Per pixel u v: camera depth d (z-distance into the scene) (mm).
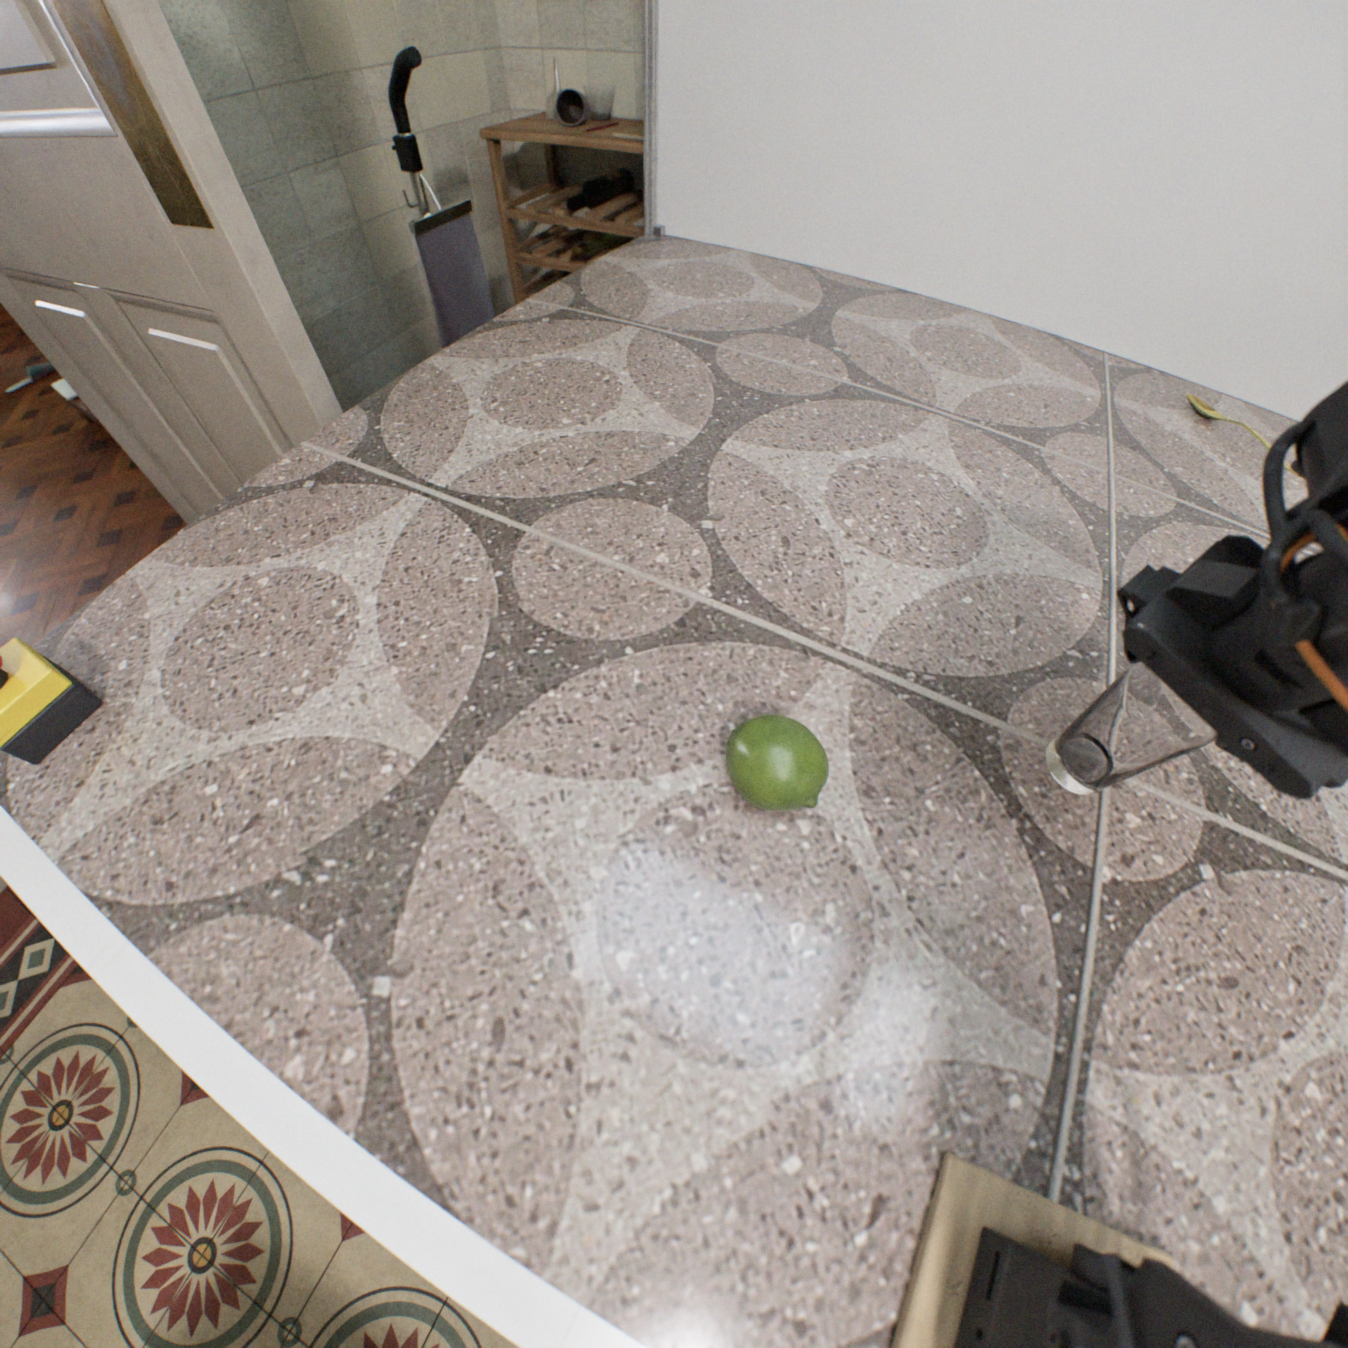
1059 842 370
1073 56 589
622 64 1275
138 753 379
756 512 548
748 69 754
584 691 426
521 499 548
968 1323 216
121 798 359
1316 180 561
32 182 525
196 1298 697
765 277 905
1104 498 596
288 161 1028
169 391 781
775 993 315
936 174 758
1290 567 191
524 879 347
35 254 639
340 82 1039
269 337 575
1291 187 578
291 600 467
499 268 1725
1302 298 650
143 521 1673
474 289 1208
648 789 384
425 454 587
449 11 1163
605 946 326
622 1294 232
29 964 941
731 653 451
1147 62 561
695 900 344
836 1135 274
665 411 645
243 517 527
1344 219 572
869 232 864
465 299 1200
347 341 1356
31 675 352
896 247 863
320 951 314
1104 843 369
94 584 1512
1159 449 668
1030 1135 272
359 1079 278
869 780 393
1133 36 550
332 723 402
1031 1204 247
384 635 449
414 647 443
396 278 1402
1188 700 244
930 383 718
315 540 509
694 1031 302
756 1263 241
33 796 354
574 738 404
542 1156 264
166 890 326
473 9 1212
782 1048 298
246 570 486
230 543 505
